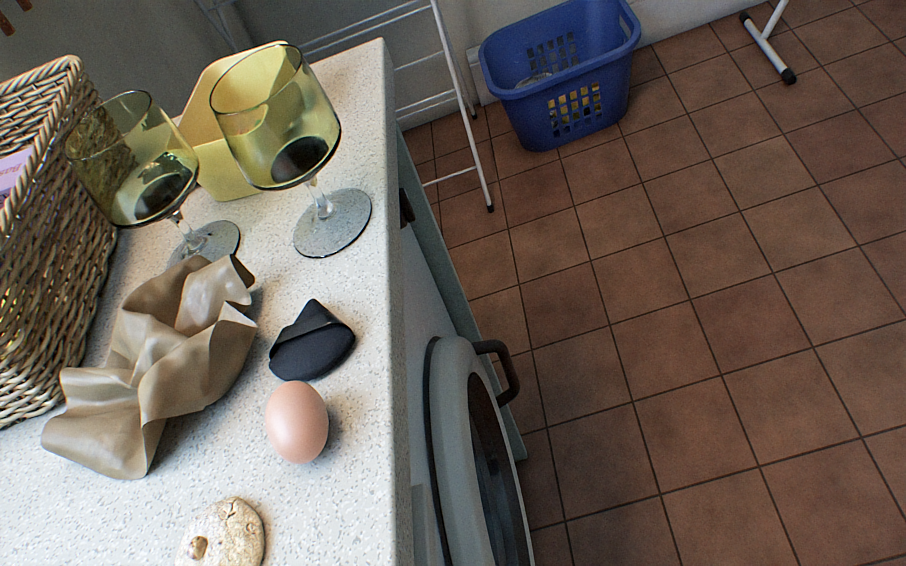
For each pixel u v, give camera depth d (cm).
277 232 64.0
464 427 78.3
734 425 135.6
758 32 205.8
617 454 139.3
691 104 198.5
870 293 144.2
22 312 54.0
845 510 120.0
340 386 50.0
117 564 46.3
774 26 208.9
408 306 83.8
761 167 175.3
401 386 51.3
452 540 72.0
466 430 78.6
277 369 51.3
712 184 176.8
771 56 197.9
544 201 192.2
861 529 117.4
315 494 44.9
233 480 47.7
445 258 104.1
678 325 153.8
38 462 54.7
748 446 132.1
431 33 213.6
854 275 148.0
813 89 186.9
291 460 44.5
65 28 118.9
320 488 45.1
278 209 66.3
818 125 178.2
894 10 196.6
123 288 66.0
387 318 52.9
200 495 47.8
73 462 53.5
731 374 142.5
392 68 83.0
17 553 49.6
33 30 110.5
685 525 126.7
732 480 129.1
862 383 132.9
